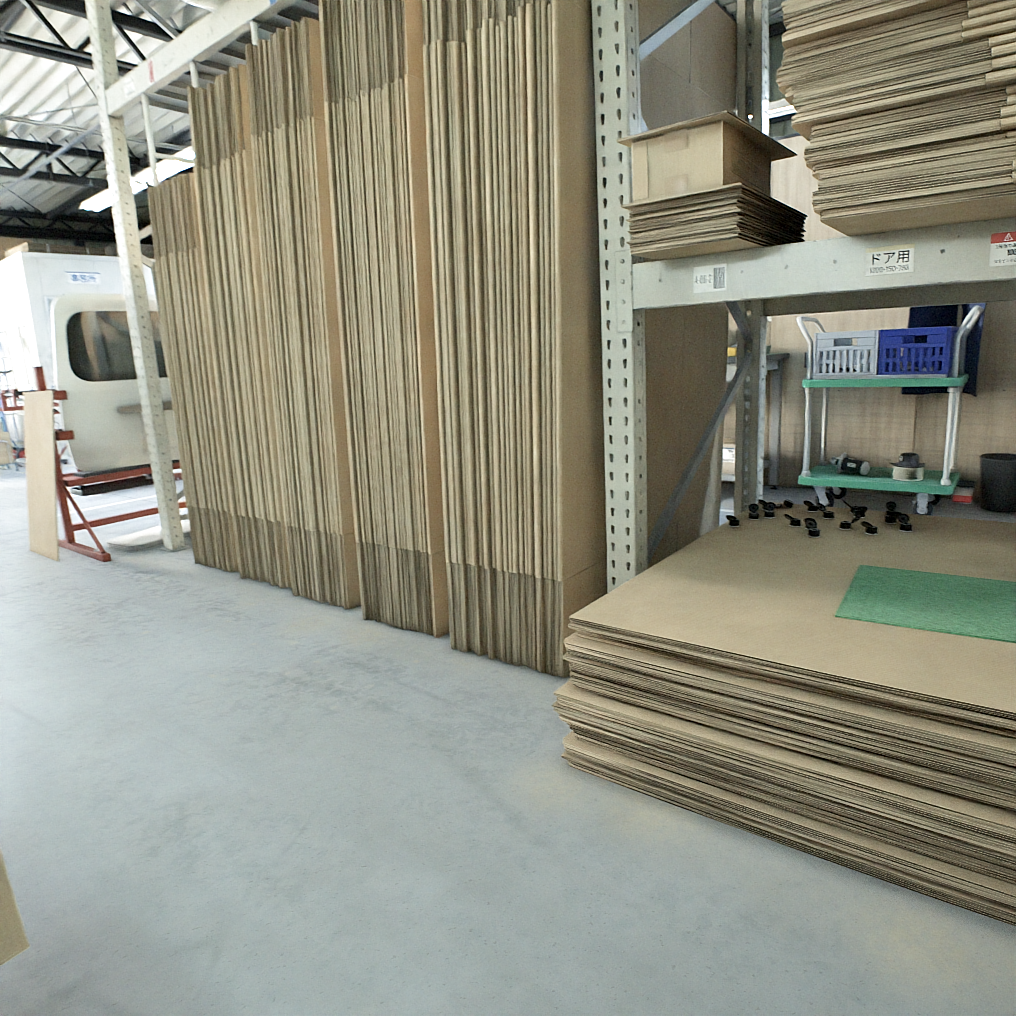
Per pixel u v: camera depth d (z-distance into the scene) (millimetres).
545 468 1828
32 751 1690
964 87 1014
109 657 2262
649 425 2165
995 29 1002
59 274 8333
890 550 1803
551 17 1546
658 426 2218
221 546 3155
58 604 2839
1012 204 1085
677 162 1405
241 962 1046
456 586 2118
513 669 2025
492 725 1719
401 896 1171
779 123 6576
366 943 1074
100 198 6564
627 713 1394
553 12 1531
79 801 1477
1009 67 973
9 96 6795
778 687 1223
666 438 2279
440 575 2254
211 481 3077
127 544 3666
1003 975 932
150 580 3114
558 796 1423
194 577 3125
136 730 1777
